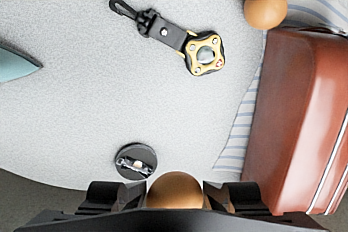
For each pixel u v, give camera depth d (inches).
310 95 8.86
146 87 11.91
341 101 9.09
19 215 13.77
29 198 15.20
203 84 12.40
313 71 8.54
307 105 9.05
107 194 5.35
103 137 12.74
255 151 13.11
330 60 8.38
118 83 11.56
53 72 10.72
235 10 10.93
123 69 11.29
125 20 10.30
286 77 10.02
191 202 7.19
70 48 10.39
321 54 8.33
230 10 10.90
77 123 12.10
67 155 12.84
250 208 4.81
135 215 3.76
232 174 15.73
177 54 11.43
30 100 11.09
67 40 10.21
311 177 10.78
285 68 10.07
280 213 11.64
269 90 11.41
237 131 14.14
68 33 10.08
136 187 6.97
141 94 12.03
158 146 13.64
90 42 10.44
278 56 10.64
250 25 10.45
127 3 9.99
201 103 12.88
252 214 4.61
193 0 10.41
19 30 9.59
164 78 11.87
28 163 12.62
